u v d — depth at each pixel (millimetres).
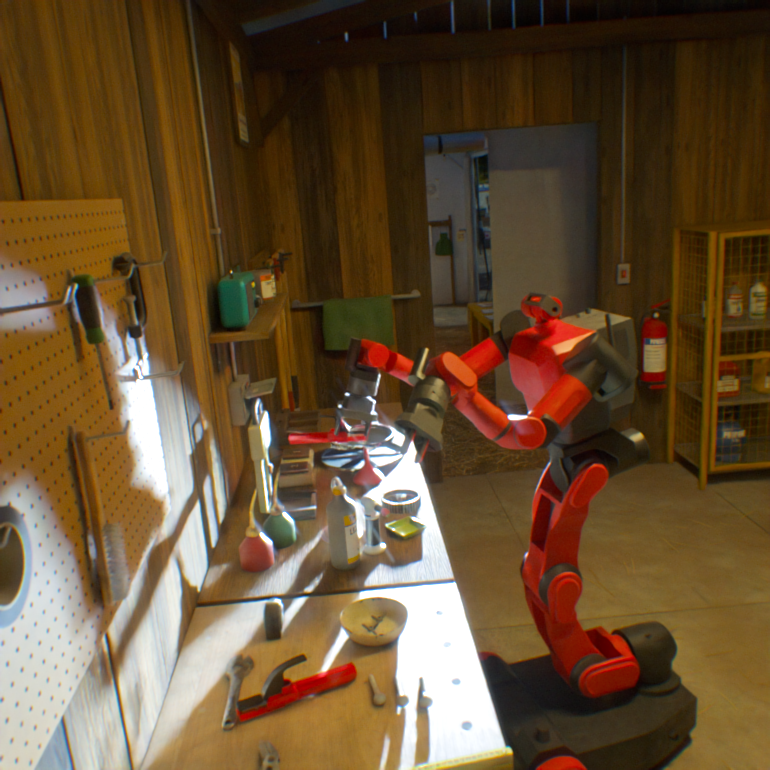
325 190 4149
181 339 1844
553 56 4024
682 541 3663
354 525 1837
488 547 3758
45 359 957
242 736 1309
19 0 1026
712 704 2543
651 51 4042
